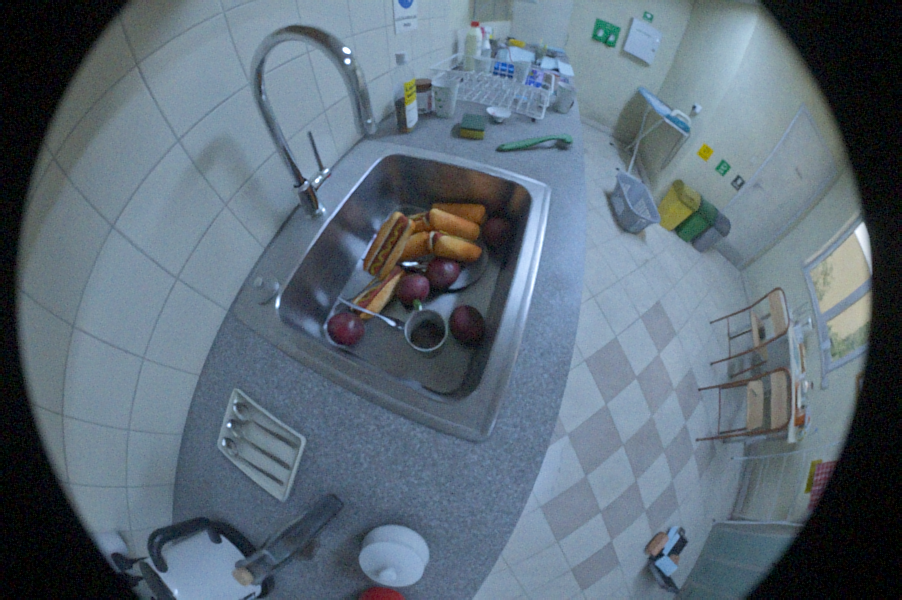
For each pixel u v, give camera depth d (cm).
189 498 18.6
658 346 123.8
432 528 23.8
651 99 129.1
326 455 27.8
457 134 57.9
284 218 44.8
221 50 13.0
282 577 15.8
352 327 47.3
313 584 16.5
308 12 20.3
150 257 17.7
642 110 183.0
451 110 60.5
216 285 32.3
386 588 17.8
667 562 43.2
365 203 54.6
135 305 16.0
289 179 41.6
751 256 130.6
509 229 55.1
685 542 50.2
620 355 122.6
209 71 13.8
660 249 158.3
